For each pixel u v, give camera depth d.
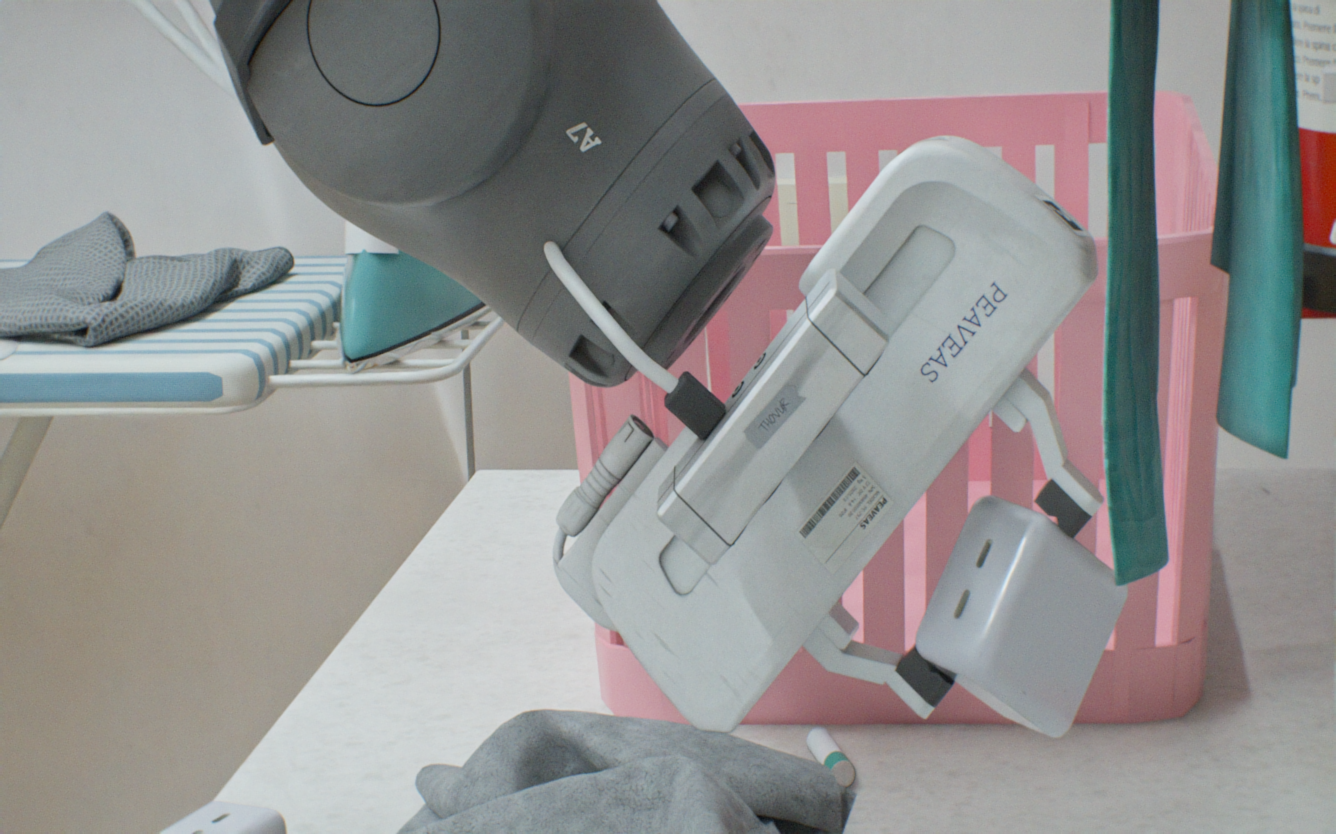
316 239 2.531
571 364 1.071
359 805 1.307
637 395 1.344
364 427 2.555
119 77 2.532
